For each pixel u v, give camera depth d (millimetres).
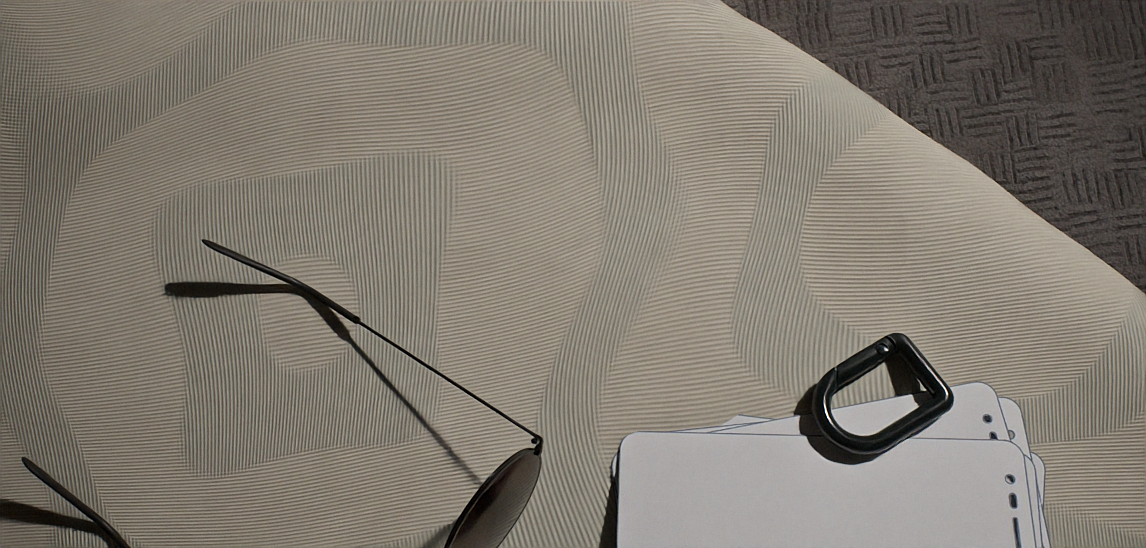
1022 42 1160
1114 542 324
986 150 1141
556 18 341
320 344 335
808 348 334
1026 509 308
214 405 333
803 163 341
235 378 334
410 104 342
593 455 330
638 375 333
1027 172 1137
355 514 327
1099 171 1137
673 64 345
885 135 339
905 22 1164
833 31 1163
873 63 1157
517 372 334
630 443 329
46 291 338
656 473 325
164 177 342
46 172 341
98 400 333
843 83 349
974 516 308
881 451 315
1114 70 1155
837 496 315
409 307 337
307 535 326
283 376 334
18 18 344
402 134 344
